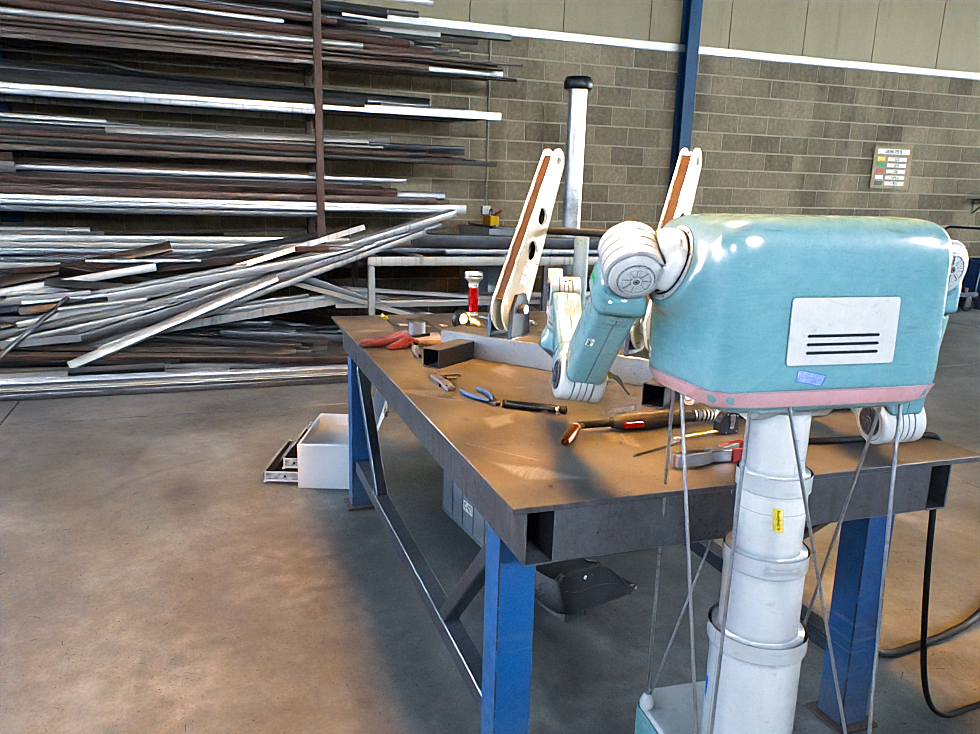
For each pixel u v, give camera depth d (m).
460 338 2.487
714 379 1.164
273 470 3.518
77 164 6.099
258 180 6.536
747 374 1.157
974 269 9.814
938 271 1.209
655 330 1.318
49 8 5.697
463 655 1.845
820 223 1.151
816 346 1.173
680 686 1.695
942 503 1.720
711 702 1.434
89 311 5.345
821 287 1.157
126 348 5.314
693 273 1.177
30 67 5.924
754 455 1.332
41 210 5.873
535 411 1.898
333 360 5.652
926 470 1.675
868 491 1.631
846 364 1.196
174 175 6.359
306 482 3.374
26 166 5.912
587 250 2.482
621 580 2.412
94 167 6.069
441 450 1.862
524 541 1.376
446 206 7.026
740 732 1.391
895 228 1.182
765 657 1.342
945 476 1.709
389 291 6.020
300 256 5.937
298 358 5.572
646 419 1.764
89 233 6.292
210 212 6.265
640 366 2.171
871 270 1.174
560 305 1.629
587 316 1.329
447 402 1.956
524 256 2.428
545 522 1.424
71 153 6.456
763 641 1.355
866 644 1.906
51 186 5.938
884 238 1.173
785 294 1.144
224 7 6.017
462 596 1.829
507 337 2.420
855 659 1.904
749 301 1.134
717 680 1.274
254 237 6.594
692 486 1.436
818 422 1.876
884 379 1.221
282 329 6.265
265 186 6.393
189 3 5.934
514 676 1.577
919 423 1.470
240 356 5.456
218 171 6.446
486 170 7.903
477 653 1.854
